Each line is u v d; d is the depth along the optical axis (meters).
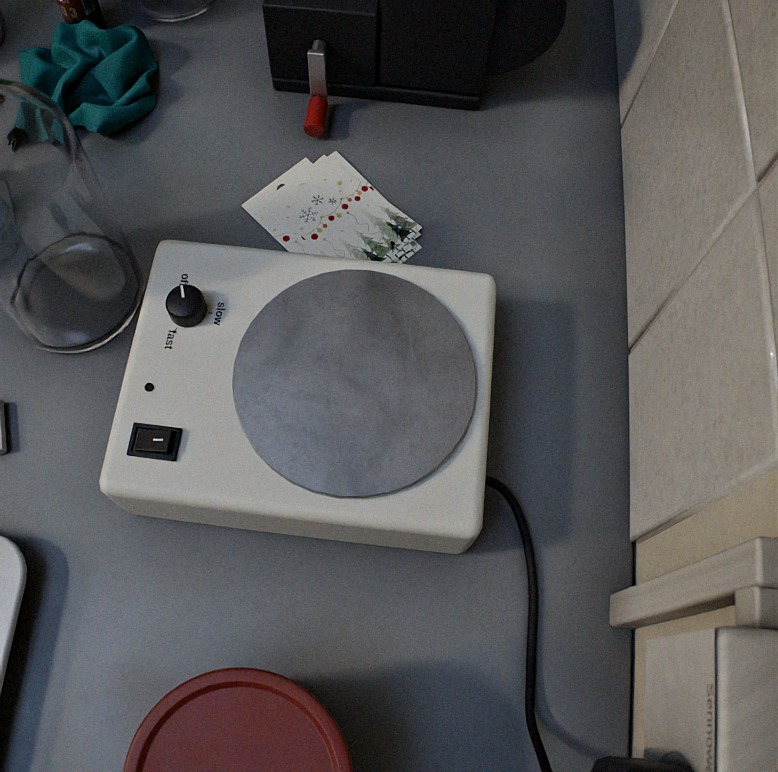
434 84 0.459
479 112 0.478
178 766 0.270
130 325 0.418
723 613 0.274
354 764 0.338
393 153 0.464
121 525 0.377
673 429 0.334
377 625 0.361
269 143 0.465
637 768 0.198
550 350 0.417
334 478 0.333
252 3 0.511
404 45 0.433
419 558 0.374
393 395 0.348
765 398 0.252
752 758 0.189
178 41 0.497
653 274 0.384
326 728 0.275
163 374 0.354
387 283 0.369
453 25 0.415
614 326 0.423
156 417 0.346
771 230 0.258
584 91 0.487
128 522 0.377
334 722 0.276
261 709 0.279
